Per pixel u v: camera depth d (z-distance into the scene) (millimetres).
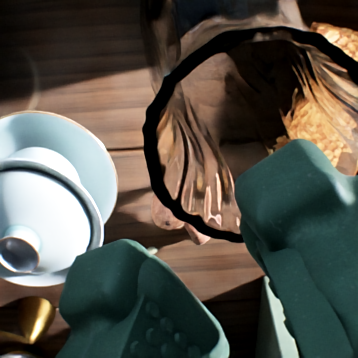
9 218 296
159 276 87
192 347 89
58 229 303
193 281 439
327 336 54
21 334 469
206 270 433
